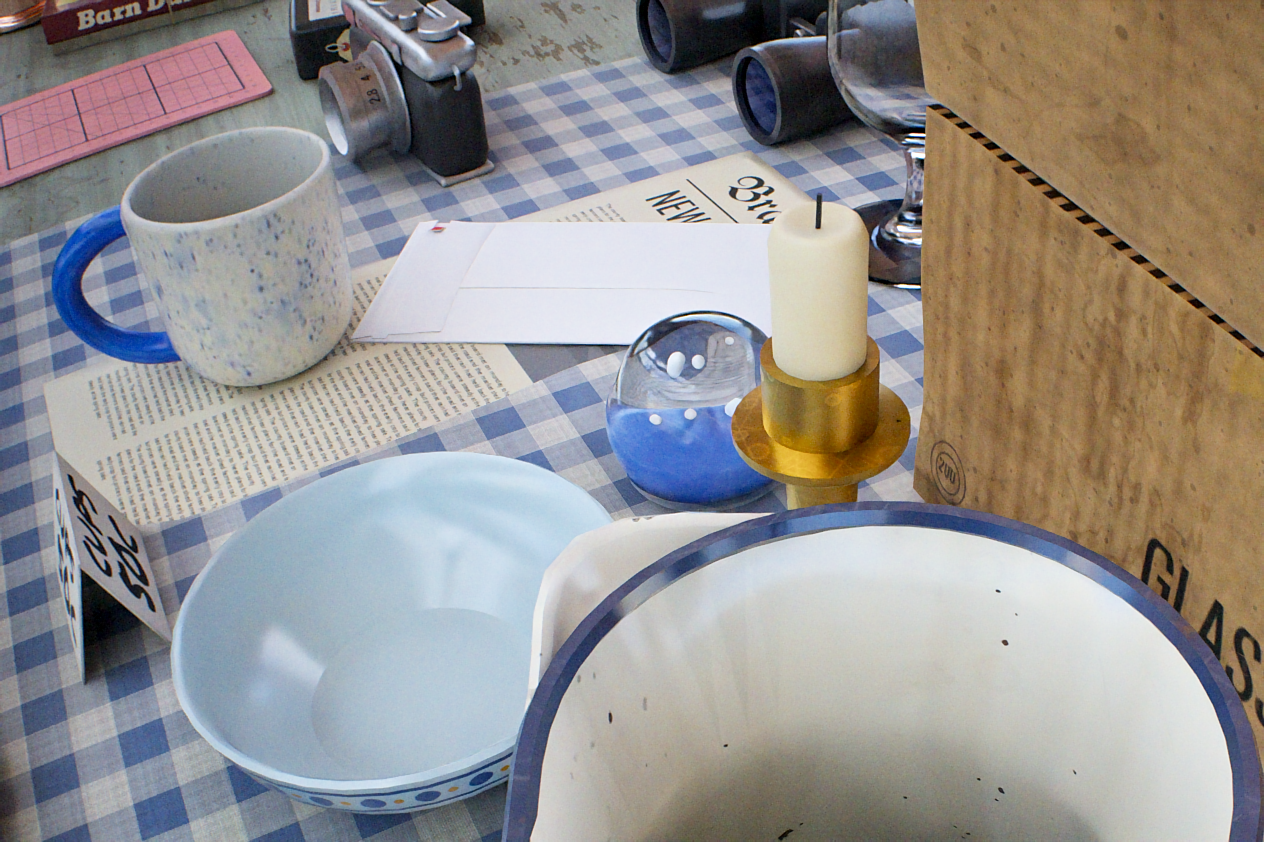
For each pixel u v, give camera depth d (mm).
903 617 220
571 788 189
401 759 412
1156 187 316
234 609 419
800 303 296
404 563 456
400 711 425
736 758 227
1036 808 237
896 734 235
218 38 831
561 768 185
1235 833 169
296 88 771
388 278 607
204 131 734
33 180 703
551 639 192
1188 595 377
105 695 432
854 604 218
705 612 214
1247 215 290
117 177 698
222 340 519
